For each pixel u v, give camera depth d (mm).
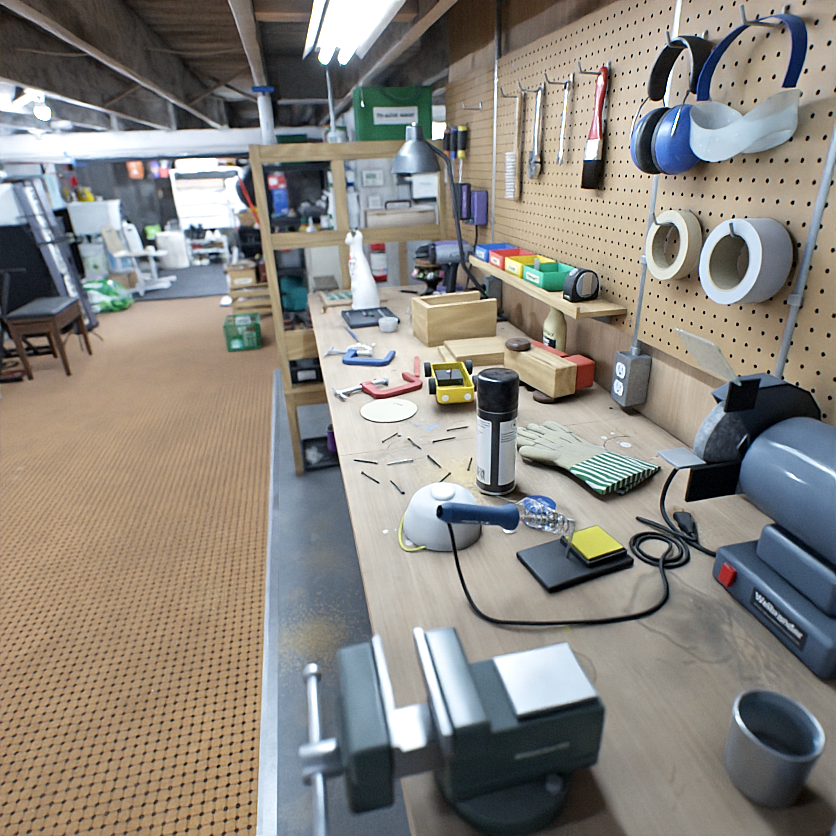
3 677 1712
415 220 2422
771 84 748
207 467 2865
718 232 796
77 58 2795
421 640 477
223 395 3759
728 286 811
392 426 1163
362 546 804
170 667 1724
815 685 572
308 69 3038
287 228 6397
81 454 3047
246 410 3515
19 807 1359
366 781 402
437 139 2287
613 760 509
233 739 1500
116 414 3530
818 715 542
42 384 4081
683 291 969
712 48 840
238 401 3654
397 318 1905
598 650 621
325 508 2498
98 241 7283
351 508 893
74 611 1959
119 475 2822
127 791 1385
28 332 4054
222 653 1767
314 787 434
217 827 1302
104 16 1719
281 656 1755
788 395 685
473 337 1671
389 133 2282
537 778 470
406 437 1115
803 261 730
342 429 1158
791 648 605
